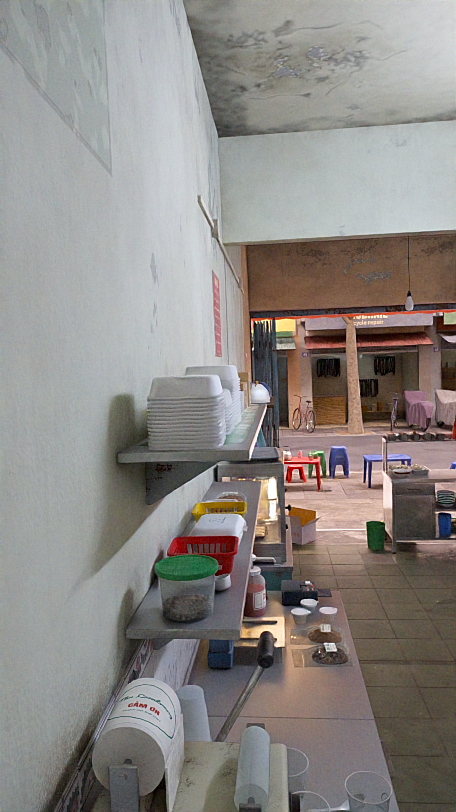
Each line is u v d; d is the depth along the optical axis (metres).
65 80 0.877
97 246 1.013
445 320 16.338
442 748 2.775
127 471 1.167
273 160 3.330
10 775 0.643
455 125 3.226
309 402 16.563
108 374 1.056
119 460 1.084
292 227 3.346
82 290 0.928
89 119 0.987
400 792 2.500
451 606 4.389
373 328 17.350
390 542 6.033
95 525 0.958
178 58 1.972
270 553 2.654
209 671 1.904
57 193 0.833
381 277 6.171
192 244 2.175
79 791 0.847
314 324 16.682
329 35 2.359
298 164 3.319
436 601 4.494
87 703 0.895
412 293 6.154
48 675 0.753
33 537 0.720
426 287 6.136
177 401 1.090
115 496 1.078
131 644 1.158
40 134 0.779
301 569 5.318
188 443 1.095
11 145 0.691
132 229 1.266
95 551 0.955
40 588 0.736
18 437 0.687
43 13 0.801
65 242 0.859
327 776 1.395
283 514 2.636
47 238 0.792
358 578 5.041
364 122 3.213
